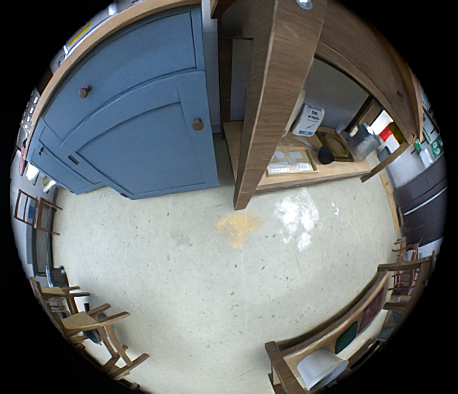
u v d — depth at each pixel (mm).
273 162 651
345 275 523
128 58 93
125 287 493
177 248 640
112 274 512
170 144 356
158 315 445
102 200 733
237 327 445
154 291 518
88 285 398
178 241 657
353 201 759
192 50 132
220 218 716
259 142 228
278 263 612
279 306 498
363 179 812
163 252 625
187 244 653
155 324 406
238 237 675
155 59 126
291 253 632
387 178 912
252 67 126
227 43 300
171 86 186
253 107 172
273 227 696
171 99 216
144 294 498
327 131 830
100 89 116
